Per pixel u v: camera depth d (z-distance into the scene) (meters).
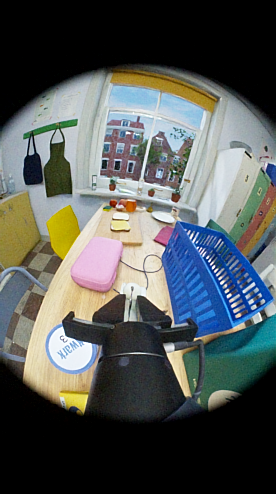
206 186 0.966
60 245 0.631
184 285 0.264
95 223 0.623
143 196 1.031
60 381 0.068
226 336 0.180
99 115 0.530
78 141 0.616
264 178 0.502
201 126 0.634
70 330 0.072
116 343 0.053
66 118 0.417
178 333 0.083
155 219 0.841
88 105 0.372
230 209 0.770
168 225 0.800
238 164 0.504
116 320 0.088
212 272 0.432
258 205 0.708
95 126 0.613
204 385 0.071
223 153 0.625
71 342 0.121
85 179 0.935
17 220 0.749
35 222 1.096
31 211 0.970
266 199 0.646
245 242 1.080
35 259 1.040
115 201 0.854
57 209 1.072
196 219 1.168
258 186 0.575
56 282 0.281
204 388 0.066
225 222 0.866
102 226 0.569
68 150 0.665
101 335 0.075
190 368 0.131
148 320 0.094
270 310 0.245
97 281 0.260
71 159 0.737
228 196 0.686
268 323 0.079
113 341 0.056
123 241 0.499
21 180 0.697
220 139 0.608
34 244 1.128
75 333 0.072
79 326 0.073
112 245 0.382
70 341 0.122
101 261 0.313
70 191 0.931
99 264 0.302
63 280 0.296
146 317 0.099
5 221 0.567
